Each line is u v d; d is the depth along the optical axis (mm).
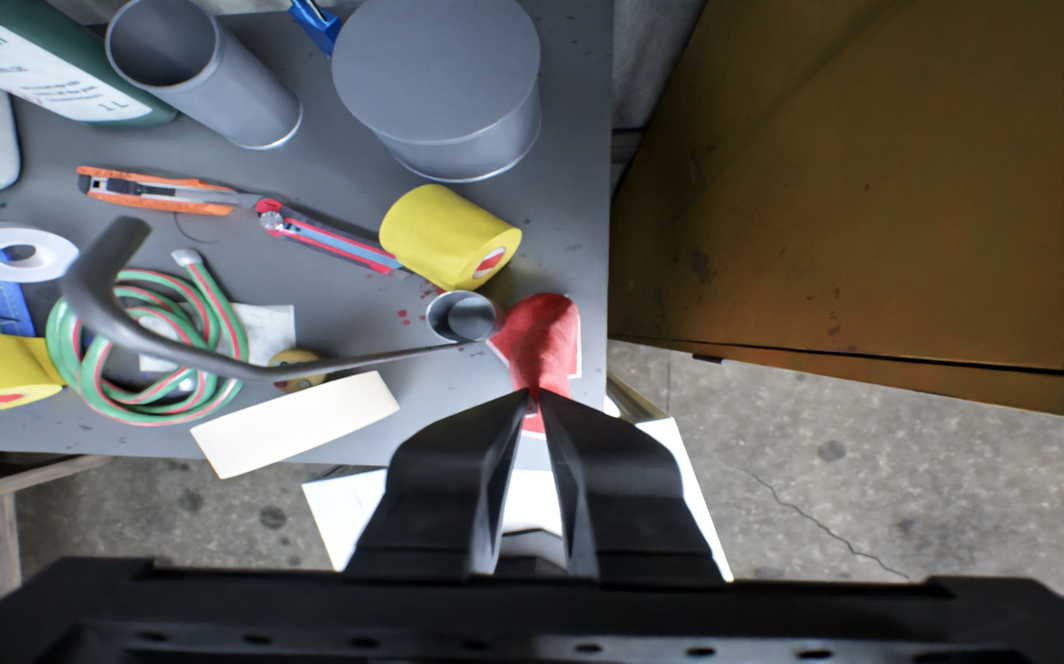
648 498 64
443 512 61
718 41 298
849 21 164
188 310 349
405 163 315
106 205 353
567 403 111
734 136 269
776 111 218
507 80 243
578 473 69
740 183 259
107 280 50
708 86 316
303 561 1238
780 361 212
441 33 245
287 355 326
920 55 132
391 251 273
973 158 115
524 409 131
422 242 247
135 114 321
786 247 207
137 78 268
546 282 322
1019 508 1038
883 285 145
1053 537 1035
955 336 119
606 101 309
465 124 247
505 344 322
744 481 1099
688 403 1099
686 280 361
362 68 251
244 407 353
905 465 1057
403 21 247
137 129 346
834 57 173
